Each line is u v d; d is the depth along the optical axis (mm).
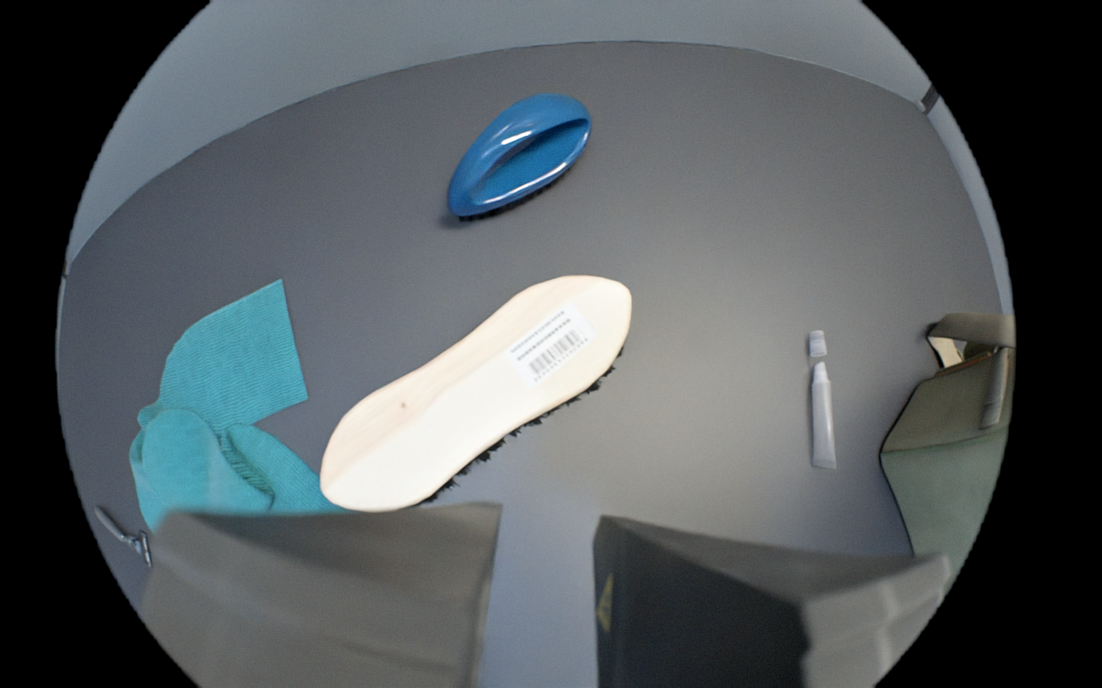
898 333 336
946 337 277
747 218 348
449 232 336
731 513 302
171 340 312
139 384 302
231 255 328
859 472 310
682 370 322
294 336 317
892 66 352
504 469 305
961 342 340
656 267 336
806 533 299
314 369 313
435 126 355
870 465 311
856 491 306
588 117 311
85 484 268
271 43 268
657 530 83
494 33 352
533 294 284
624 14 346
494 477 303
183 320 316
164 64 190
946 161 405
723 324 329
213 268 326
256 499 269
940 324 308
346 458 261
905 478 273
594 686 273
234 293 322
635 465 308
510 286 329
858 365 328
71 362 297
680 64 383
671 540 69
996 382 163
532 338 279
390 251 332
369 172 345
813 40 359
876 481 308
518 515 299
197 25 174
